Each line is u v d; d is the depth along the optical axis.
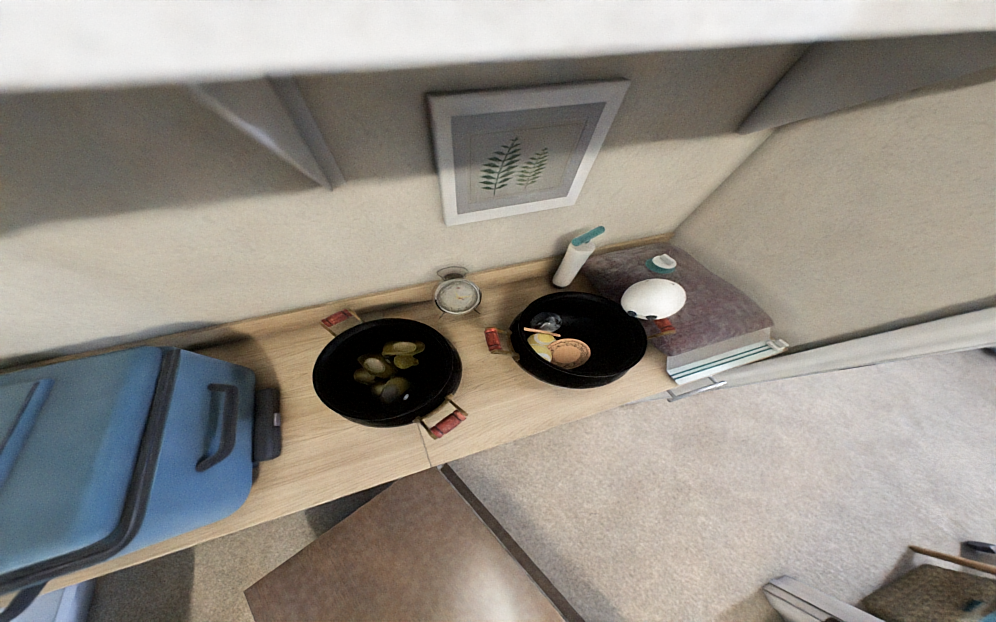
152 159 0.282
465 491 1.030
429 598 0.675
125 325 0.493
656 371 0.587
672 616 0.940
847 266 0.492
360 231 0.449
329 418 0.523
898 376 1.488
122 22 0.062
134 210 0.322
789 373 0.634
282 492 0.451
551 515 1.109
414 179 0.390
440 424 0.390
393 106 0.300
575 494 1.153
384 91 0.286
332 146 0.320
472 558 0.720
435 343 0.595
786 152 0.506
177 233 0.363
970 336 0.402
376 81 0.276
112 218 0.323
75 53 0.064
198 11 0.064
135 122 0.253
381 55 0.079
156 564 1.013
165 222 0.345
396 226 0.461
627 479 1.187
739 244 0.633
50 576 0.264
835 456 1.246
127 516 0.292
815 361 0.580
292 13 0.068
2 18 0.057
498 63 0.292
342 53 0.077
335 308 0.615
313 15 0.069
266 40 0.071
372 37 0.076
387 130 0.321
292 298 0.559
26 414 0.320
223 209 0.351
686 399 1.404
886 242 0.443
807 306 0.565
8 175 0.262
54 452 0.305
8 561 0.252
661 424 1.328
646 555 1.036
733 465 1.222
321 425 0.516
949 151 0.367
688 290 0.613
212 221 0.361
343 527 0.758
